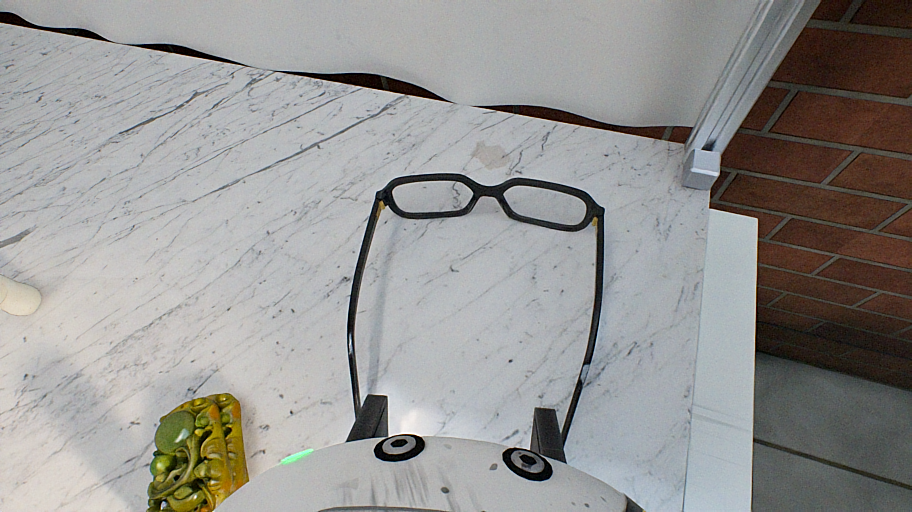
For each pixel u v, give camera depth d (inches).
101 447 9.17
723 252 10.39
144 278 11.22
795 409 39.67
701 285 9.89
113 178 13.12
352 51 13.96
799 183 24.13
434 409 9.01
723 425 8.53
